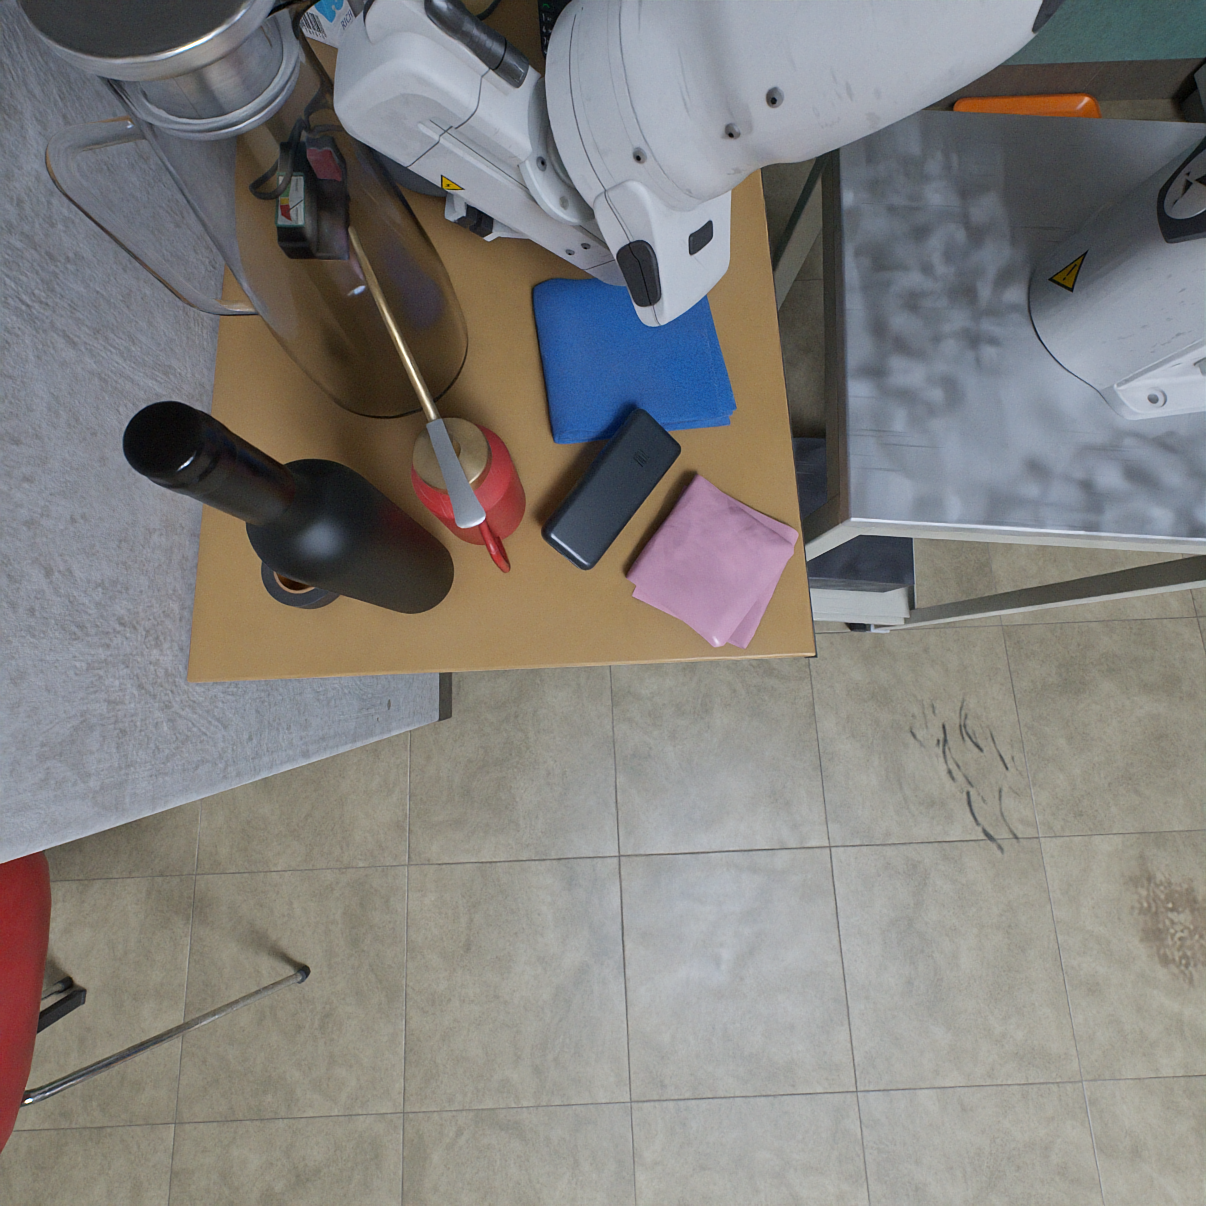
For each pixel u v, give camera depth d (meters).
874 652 1.204
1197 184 0.313
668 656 0.411
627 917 1.109
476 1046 1.068
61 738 0.317
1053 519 0.392
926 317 0.421
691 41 0.176
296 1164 1.033
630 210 0.235
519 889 1.118
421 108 0.234
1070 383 0.411
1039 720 1.177
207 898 1.117
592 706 1.184
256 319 0.463
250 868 1.127
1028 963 1.092
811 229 0.552
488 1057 1.064
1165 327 0.356
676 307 0.270
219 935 1.105
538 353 0.457
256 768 0.496
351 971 1.092
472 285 0.468
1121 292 0.365
